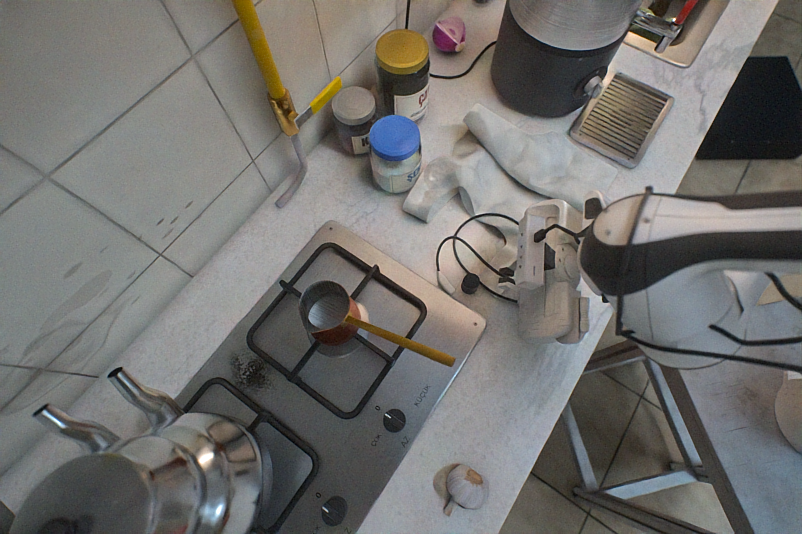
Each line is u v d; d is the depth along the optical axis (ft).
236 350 2.077
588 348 2.141
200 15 1.480
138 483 1.107
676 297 1.086
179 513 1.181
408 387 2.021
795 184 5.999
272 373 2.038
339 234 2.323
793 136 5.772
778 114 5.914
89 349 1.900
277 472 1.874
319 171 2.523
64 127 1.305
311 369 2.047
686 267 1.012
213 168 1.940
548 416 2.015
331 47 2.187
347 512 1.805
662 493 4.507
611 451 4.656
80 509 1.060
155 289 2.052
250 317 2.141
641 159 2.583
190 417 1.602
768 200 0.947
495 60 2.618
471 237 2.369
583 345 2.146
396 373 2.046
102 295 1.791
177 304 2.202
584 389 4.906
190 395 1.994
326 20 2.042
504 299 2.212
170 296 2.179
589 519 4.405
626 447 4.673
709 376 2.420
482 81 2.805
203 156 1.847
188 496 1.222
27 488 1.878
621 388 4.914
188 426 1.508
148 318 2.125
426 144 2.606
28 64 1.149
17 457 1.905
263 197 2.408
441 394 2.011
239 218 2.322
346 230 2.333
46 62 1.179
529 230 1.657
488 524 1.842
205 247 2.205
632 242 1.060
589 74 2.344
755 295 1.204
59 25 1.160
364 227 2.385
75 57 1.230
